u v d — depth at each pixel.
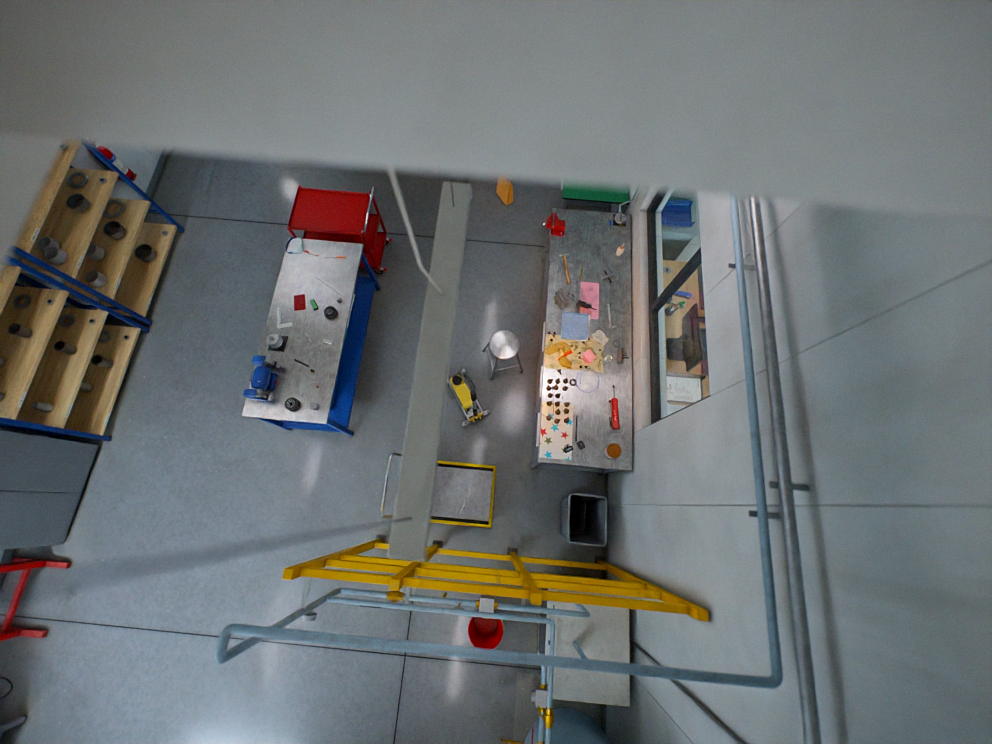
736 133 0.349
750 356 1.848
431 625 3.845
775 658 1.517
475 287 4.842
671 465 2.736
